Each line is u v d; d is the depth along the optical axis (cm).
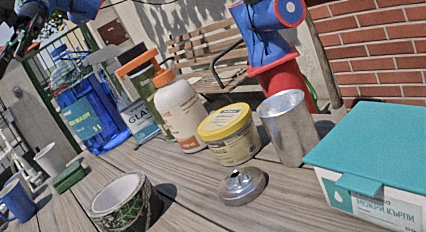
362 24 131.8
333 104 205.0
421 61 117.8
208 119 50.8
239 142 45.9
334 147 28.2
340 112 200.3
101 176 71.1
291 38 216.2
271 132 39.3
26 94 332.5
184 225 40.7
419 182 19.0
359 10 128.4
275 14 83.7
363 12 127.5
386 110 28.7
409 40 117.1
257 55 102.6
